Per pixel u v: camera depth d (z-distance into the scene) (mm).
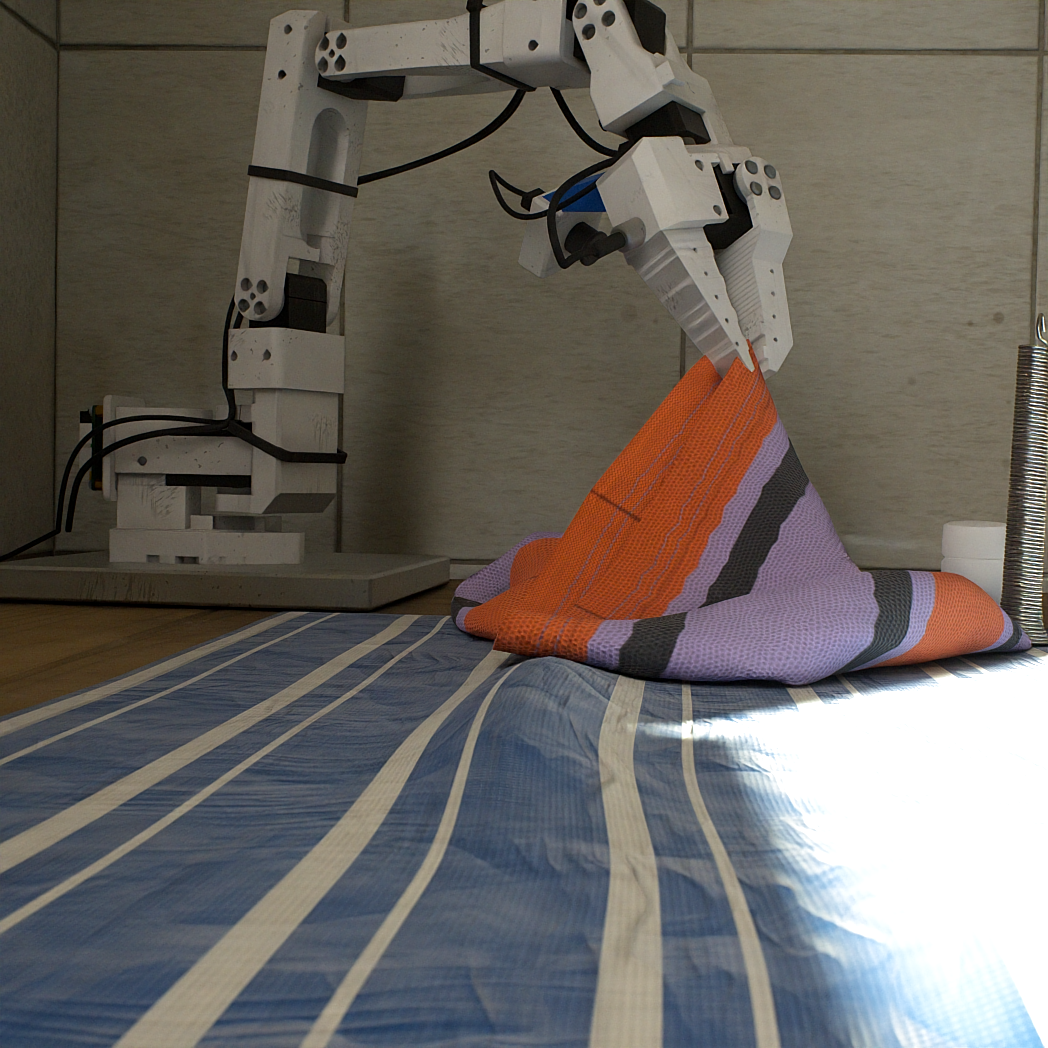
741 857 247
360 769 311
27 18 878
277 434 726
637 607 545
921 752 350
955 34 900
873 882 209
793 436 912
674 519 574
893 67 903
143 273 929
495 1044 165
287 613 653
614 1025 171
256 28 920
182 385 930
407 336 922
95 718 371
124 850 246
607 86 628
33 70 888
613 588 551
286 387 724
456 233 918
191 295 928
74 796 285
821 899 213
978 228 903
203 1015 173
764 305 623
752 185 626
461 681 443
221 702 403
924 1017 162
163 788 294
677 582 556
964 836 216
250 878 231
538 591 540
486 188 917
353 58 694
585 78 669
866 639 463
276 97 717
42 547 918
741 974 188
